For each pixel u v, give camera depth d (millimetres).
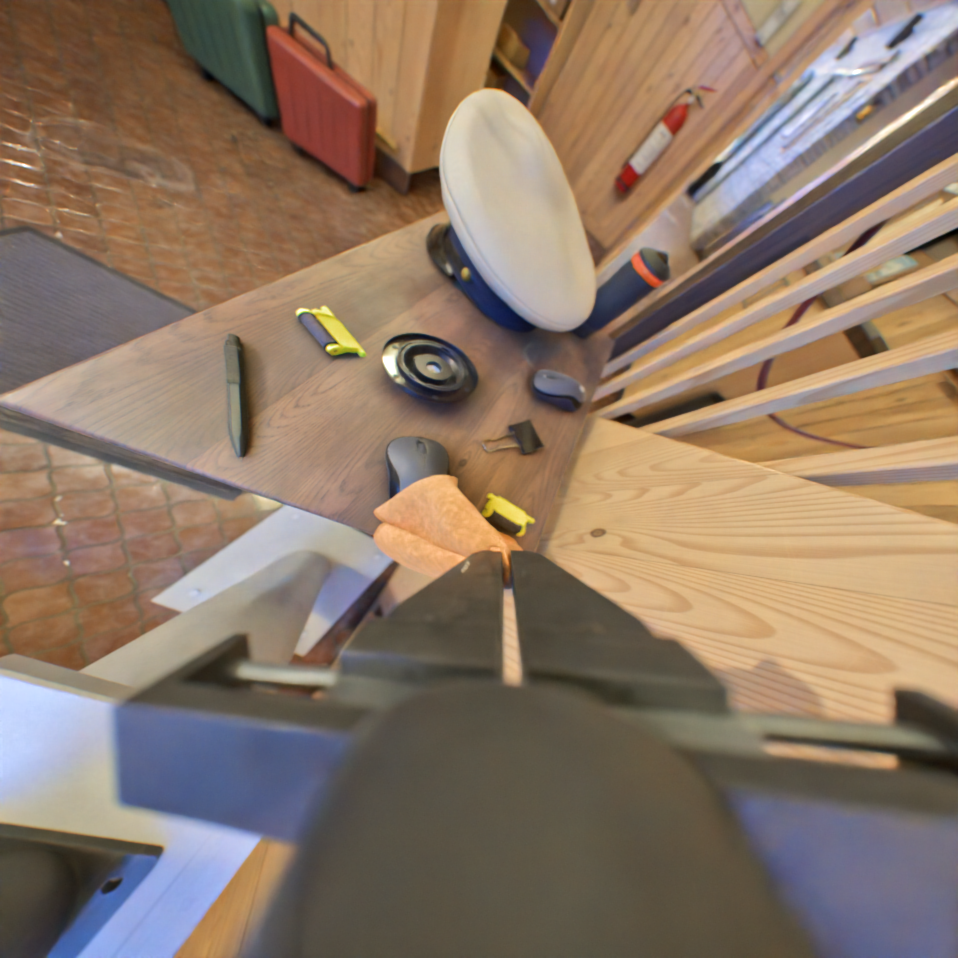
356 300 259
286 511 673
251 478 178
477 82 1148
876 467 144
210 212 818
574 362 416
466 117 213
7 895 81
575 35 1503
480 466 271
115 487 556
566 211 295
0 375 522
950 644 96
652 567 197
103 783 103
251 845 115
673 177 1872
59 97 718
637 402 381
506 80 1734
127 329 634
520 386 338
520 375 344
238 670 56
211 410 179
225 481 172
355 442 218
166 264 722
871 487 724
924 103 1446
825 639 117
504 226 235
